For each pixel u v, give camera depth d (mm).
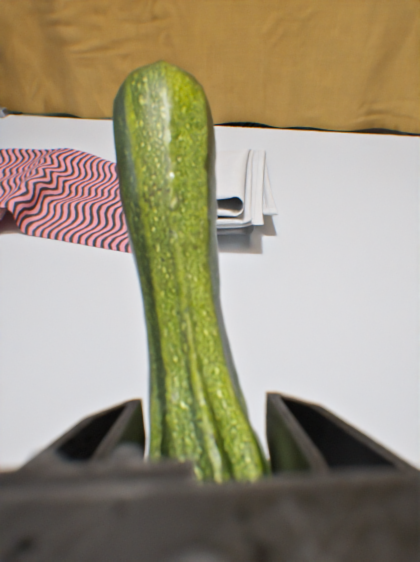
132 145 117
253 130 703
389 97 651
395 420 297
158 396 96
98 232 487
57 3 630
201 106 125
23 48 710
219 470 79
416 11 559
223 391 96
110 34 660
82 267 441
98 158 607
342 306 384
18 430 301
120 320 380
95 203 518
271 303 390
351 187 548
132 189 115
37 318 386
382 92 645
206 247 112
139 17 632
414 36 581
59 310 393
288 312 381
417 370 328
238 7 597
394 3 549
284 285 409
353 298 392
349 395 314
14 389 328
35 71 739
